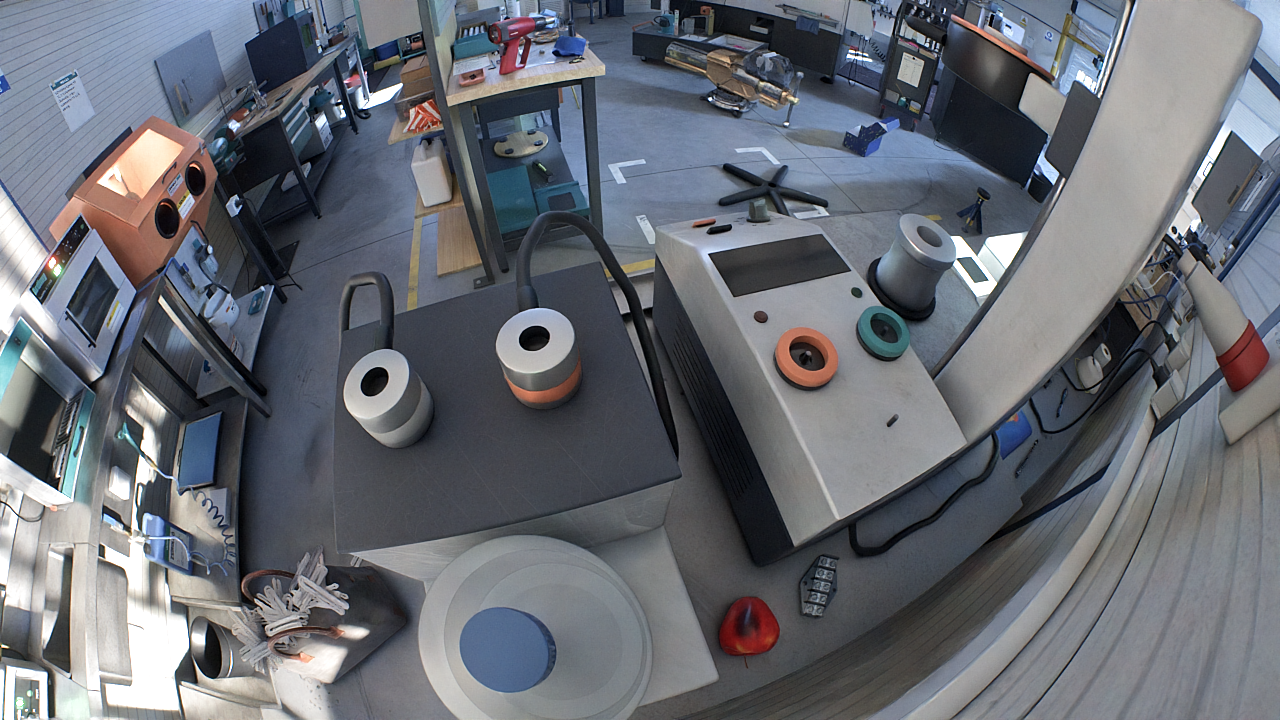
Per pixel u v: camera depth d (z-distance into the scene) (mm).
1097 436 693
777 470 395
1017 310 298
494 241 1790
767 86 2671
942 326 541
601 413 316
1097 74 2861
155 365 1148
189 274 976
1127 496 264
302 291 1937
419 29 1068
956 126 2895
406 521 263
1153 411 334
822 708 404
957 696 203
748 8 3244
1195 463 130
